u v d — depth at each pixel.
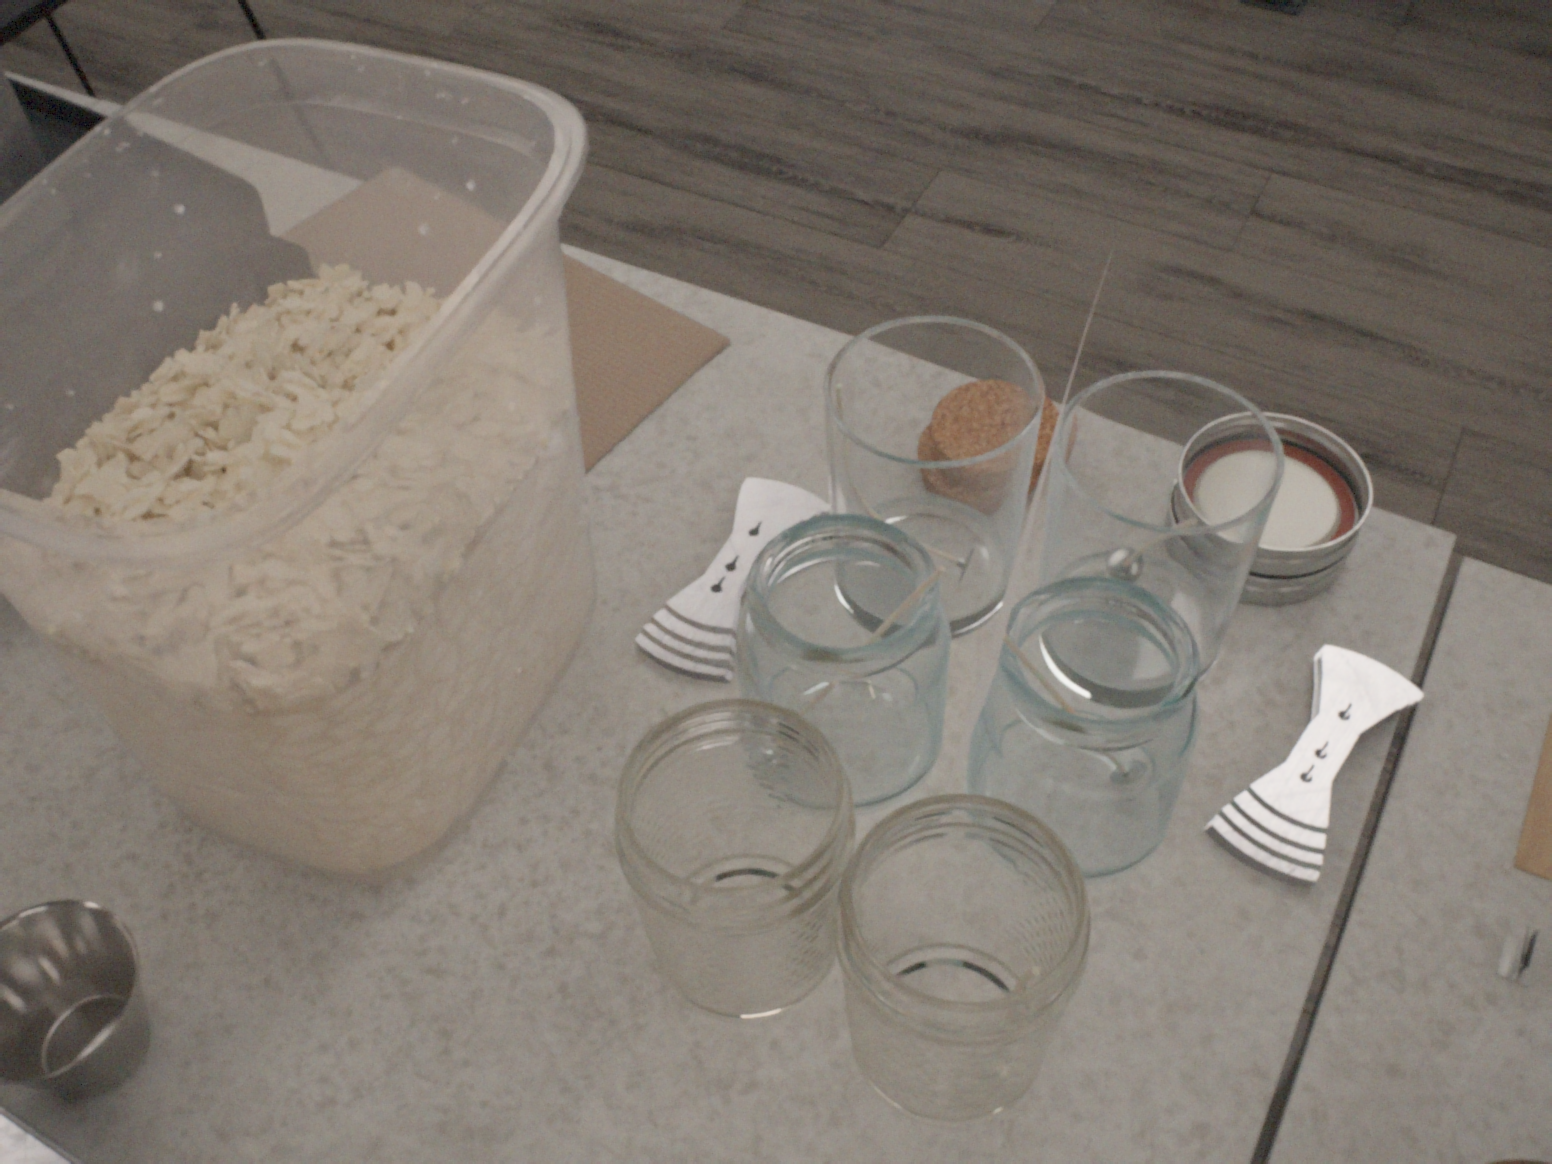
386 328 0.509
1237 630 0.576
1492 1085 0.460
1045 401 0.619
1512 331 1.778
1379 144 2.026
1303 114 2.076
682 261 1.904
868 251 1.906
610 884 0.515
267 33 2.301
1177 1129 0.455
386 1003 0.489
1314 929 0.496
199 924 0.509
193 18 2.341
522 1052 0.477
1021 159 2.023
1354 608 0.581
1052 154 2.029
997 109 2.101
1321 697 0.539
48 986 0.481
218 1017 0.487
